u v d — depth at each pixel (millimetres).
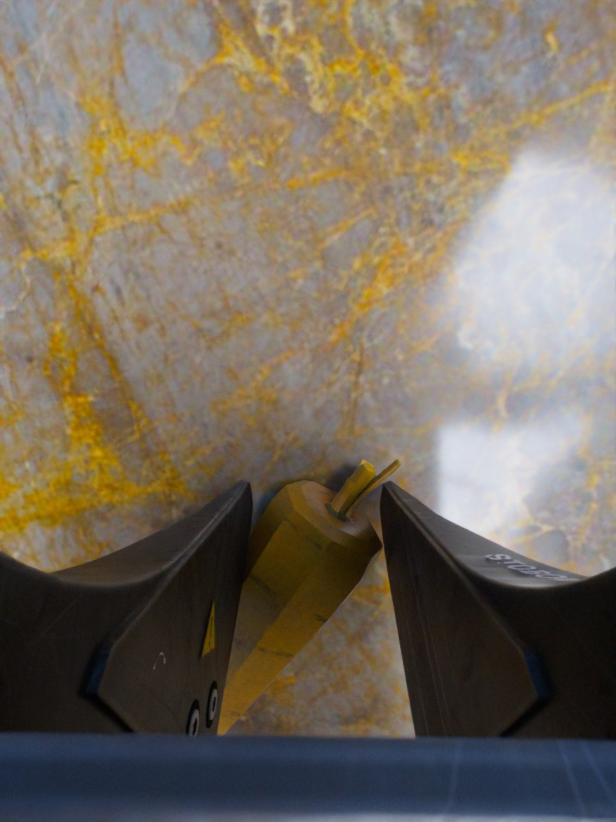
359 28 134
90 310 153
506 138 134
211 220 145
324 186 140
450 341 143
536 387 142
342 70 136
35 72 144
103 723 55
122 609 59
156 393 154
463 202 137
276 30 136
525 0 129
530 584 59
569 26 129
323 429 150
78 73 143
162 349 152
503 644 58
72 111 145
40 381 158
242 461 155
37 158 148
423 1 131
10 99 146
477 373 143
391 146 137
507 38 131
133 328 152
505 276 139
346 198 140
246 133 141
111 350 154
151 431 156
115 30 140
